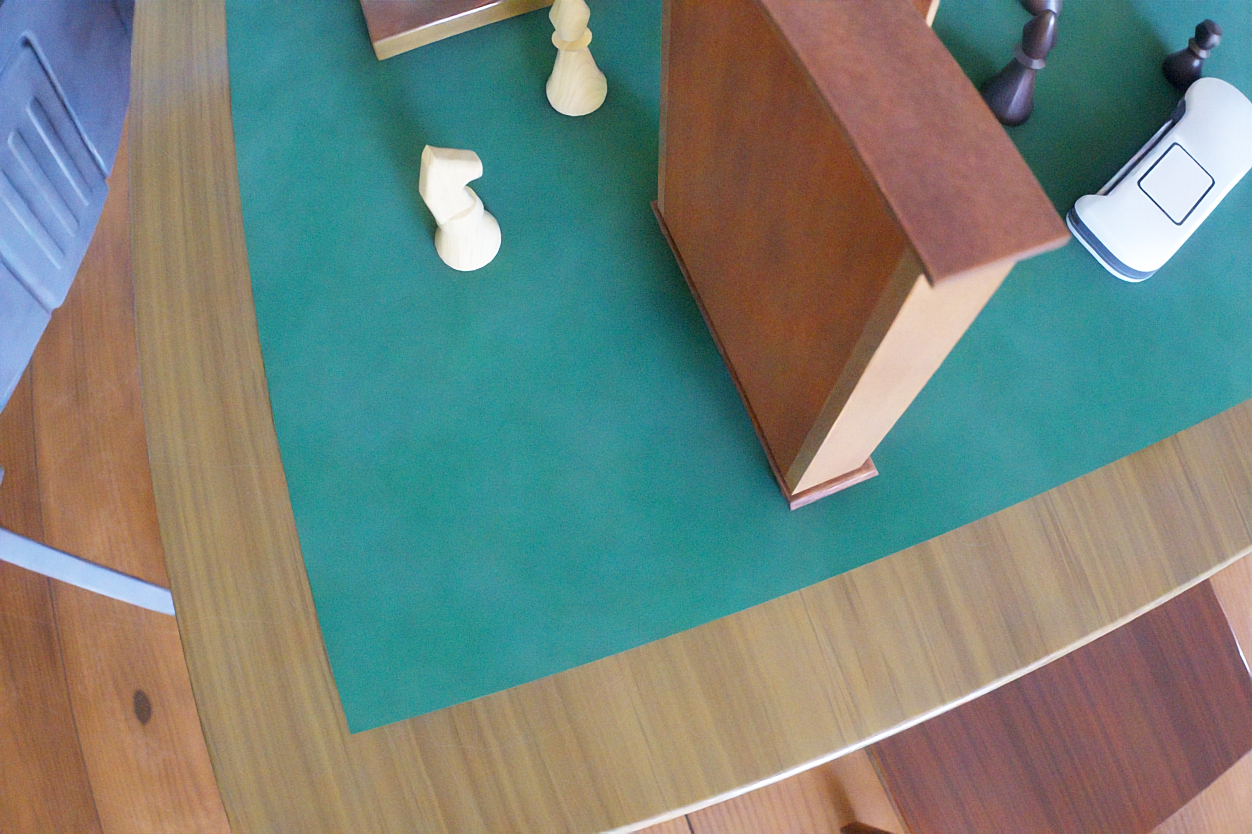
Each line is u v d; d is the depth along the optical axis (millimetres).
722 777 288
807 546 312
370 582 307
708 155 249
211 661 298
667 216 327
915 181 154
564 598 306
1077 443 323
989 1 395
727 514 315
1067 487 319
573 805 285
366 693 295
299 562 310
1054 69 382
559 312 339
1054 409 328
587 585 308
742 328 286
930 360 211
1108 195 339
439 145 363
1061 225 152
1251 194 364
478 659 300
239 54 384
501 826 283
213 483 319
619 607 305
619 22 385
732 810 972
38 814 941
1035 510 316
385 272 344
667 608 305
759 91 193
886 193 154
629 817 284
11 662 1005
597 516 315
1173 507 316
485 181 357
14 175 496
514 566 310
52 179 551
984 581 308
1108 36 392
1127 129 372
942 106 160
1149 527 314
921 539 312
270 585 307
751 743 292
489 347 334
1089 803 552
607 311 339
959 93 161
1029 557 311
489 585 308
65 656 1012
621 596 307
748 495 317
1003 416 327
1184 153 346
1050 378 332
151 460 322
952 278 149
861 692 297
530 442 323
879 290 175
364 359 333
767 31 174
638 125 366
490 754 290
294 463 321
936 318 181
